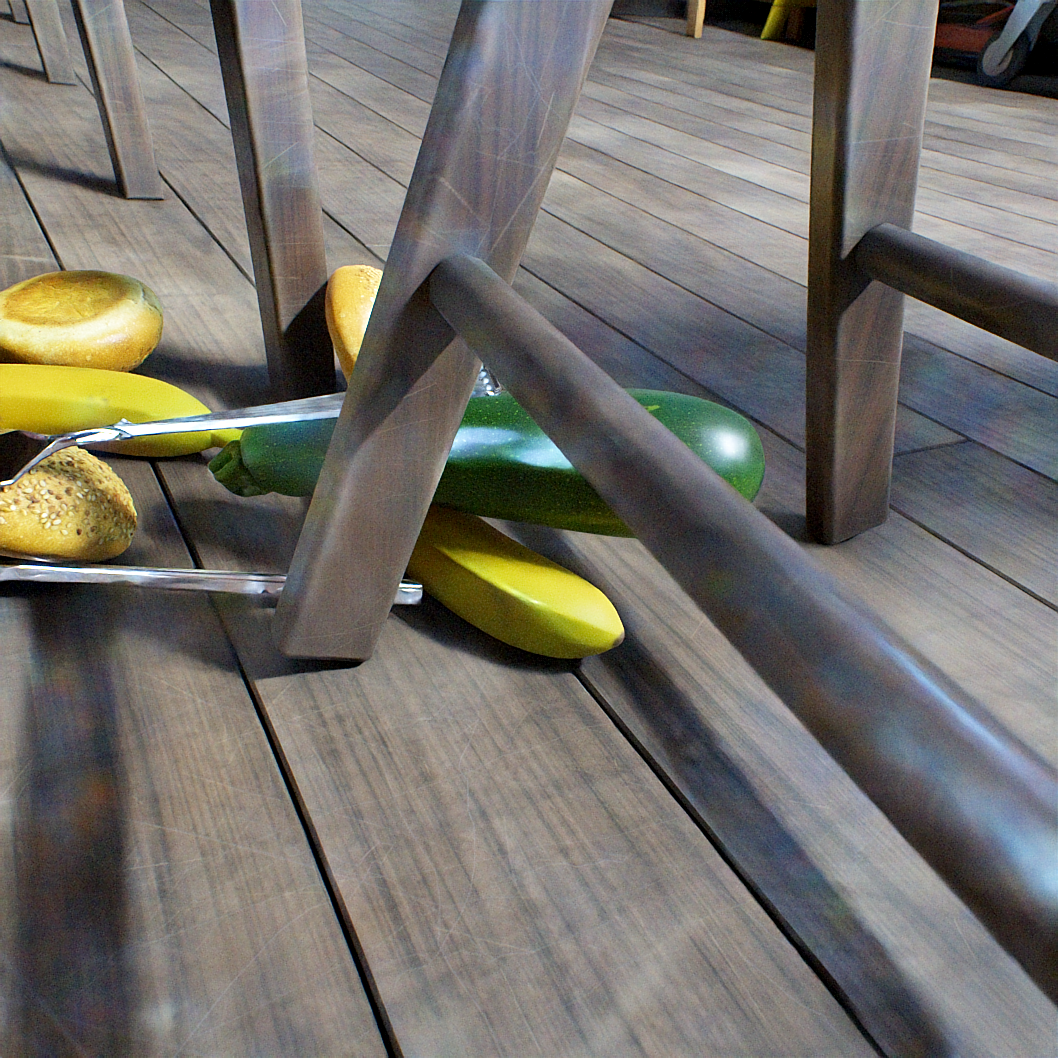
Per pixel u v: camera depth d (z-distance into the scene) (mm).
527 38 232
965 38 2250
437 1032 217
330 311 430
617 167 1060
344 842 256
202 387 481
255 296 598
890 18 291
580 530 323
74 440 302
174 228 692
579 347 587
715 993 232
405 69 1491
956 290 294
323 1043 213
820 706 123
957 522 444
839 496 393
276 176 414
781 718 316
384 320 256
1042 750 318
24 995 218
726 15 3059
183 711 291
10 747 274
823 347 354
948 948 251
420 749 286
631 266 747
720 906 252
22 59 1121
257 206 421
